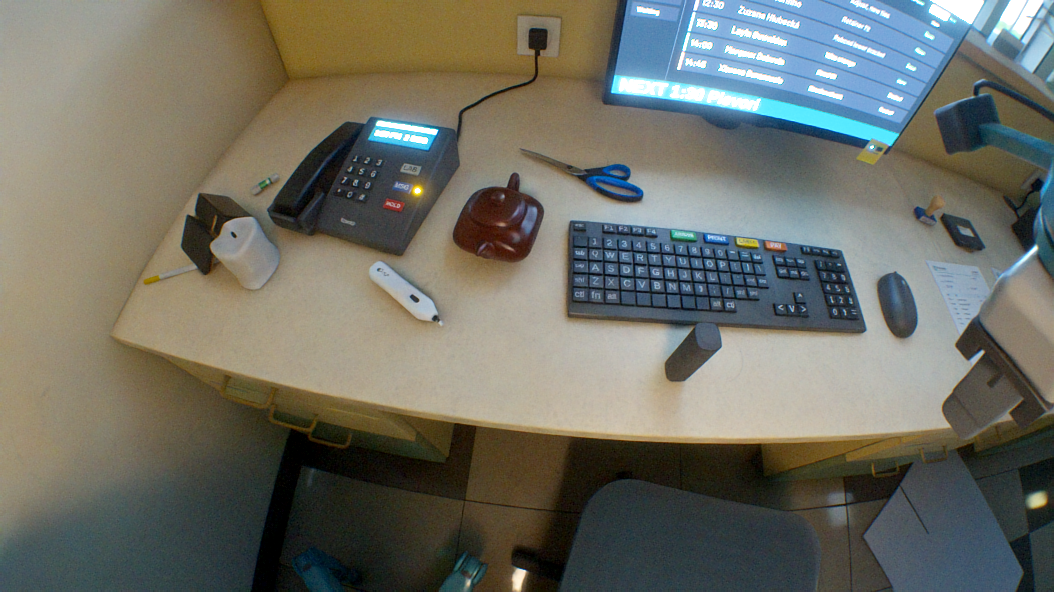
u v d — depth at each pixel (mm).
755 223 541
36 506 253
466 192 559
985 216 611
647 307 446
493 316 451
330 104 706
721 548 504
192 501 574
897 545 813
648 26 411
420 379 408
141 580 406
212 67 550
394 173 510
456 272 483
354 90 733
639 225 530
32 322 285
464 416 387
